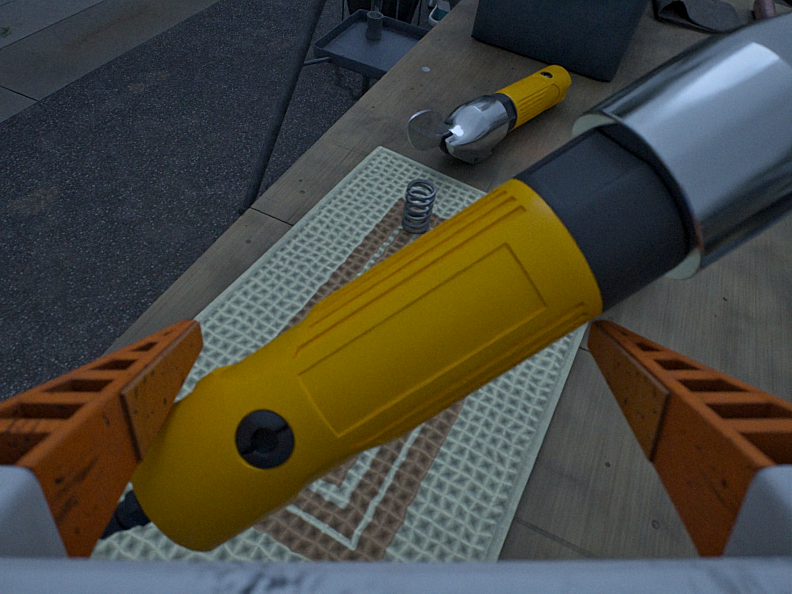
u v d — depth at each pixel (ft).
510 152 1.698
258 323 1.167
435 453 1.025
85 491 0.282
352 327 0.373
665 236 0.358
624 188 0.352
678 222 0.355
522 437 1.066
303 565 0.178
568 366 1.188
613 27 1.903
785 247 1.559
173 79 6.709
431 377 0.371
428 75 1.945
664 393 0.321
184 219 5.198
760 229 0.372
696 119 0.338
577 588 0.166
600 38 1.948
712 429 0.276
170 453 0.381
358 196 1.465
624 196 0.351
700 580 0.168
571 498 1.010
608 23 1.901
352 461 0.997
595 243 0.354
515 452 1.045
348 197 1.458
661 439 0.330
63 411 0.304
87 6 7.657
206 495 0.377
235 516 0.390
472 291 0.362
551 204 0.361
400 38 5.142
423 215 1.424
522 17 2.015
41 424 0.277
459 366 0.370
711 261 0.376
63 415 0.306
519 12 2.006
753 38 0.351
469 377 0.381
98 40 7.128
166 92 6.513
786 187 0.347
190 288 1.219
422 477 0.992
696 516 0.290
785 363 1.279
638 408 0.355
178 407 0.402
